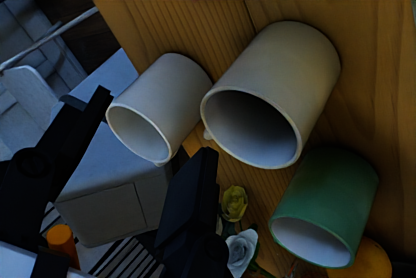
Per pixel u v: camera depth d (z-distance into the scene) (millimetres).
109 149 862
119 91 982
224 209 527
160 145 400
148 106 334
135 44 417
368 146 340
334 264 343
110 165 834
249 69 247
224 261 121
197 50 370
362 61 282
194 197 131
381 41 263
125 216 969
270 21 300
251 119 316
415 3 232
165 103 342
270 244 606
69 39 1928
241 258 458
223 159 494
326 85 266
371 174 342
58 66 1956
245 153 297
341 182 326
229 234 564
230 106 307
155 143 403
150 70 369
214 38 346
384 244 436
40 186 100
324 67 265
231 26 325
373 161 350
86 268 2183
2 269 76
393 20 248
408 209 371
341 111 327
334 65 275
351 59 286
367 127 325
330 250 359
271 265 668
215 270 117
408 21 243
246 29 319
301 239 374
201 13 333
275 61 250
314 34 272
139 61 437
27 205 95
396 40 256
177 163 893
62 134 122
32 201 96
